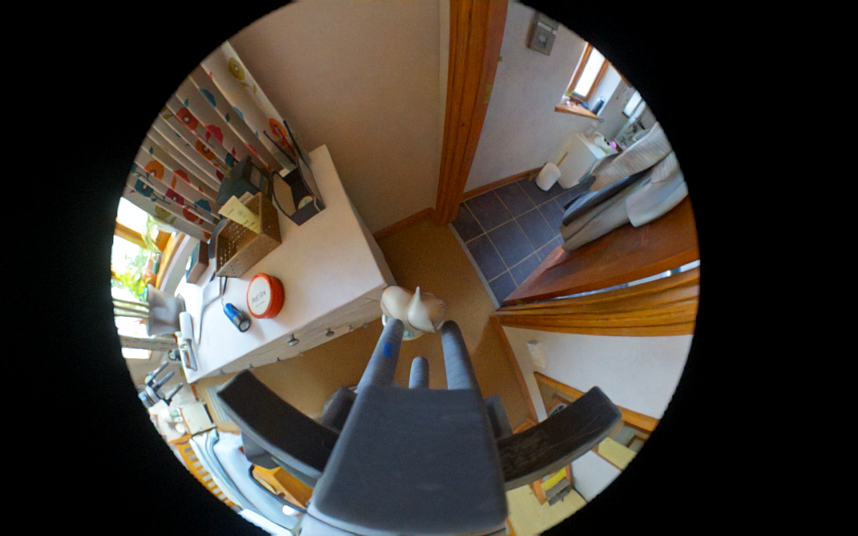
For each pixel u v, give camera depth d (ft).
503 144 2.792
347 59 0.747
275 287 0.915
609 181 0.898
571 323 1.325
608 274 1.039
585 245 2.111
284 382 3.761
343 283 0.972
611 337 0.803
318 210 1.041
